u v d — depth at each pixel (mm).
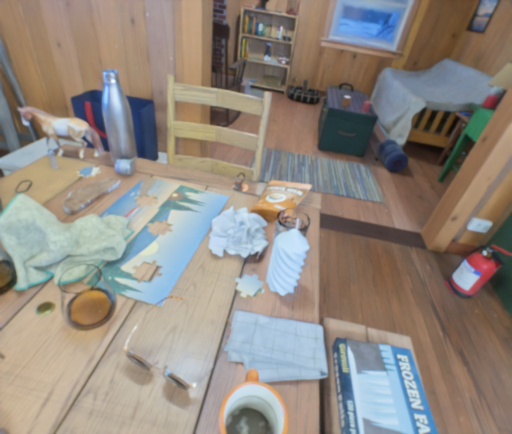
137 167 964
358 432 665
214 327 547
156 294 581
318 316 597
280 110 4175
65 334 499
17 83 1827
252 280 643
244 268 674
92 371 462
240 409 436
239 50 4640
